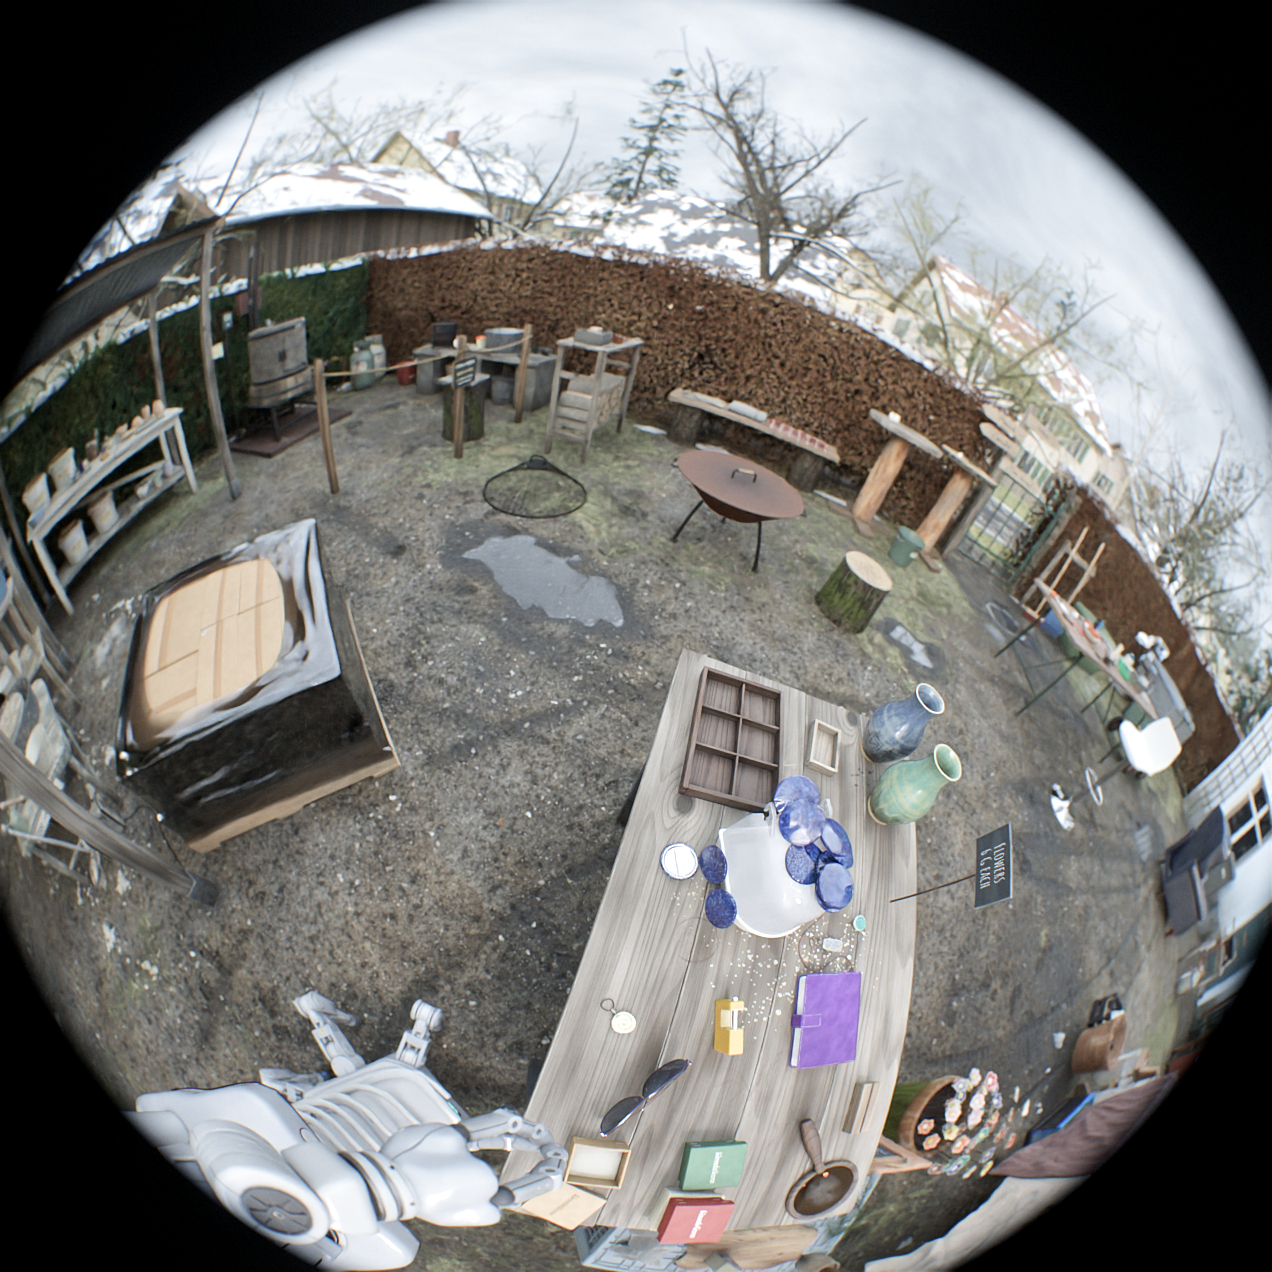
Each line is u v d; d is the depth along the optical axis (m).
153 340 0.941
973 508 3.151
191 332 1.357
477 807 1.256
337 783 1.105
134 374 0.993
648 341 3.309
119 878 0.531
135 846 0.451
